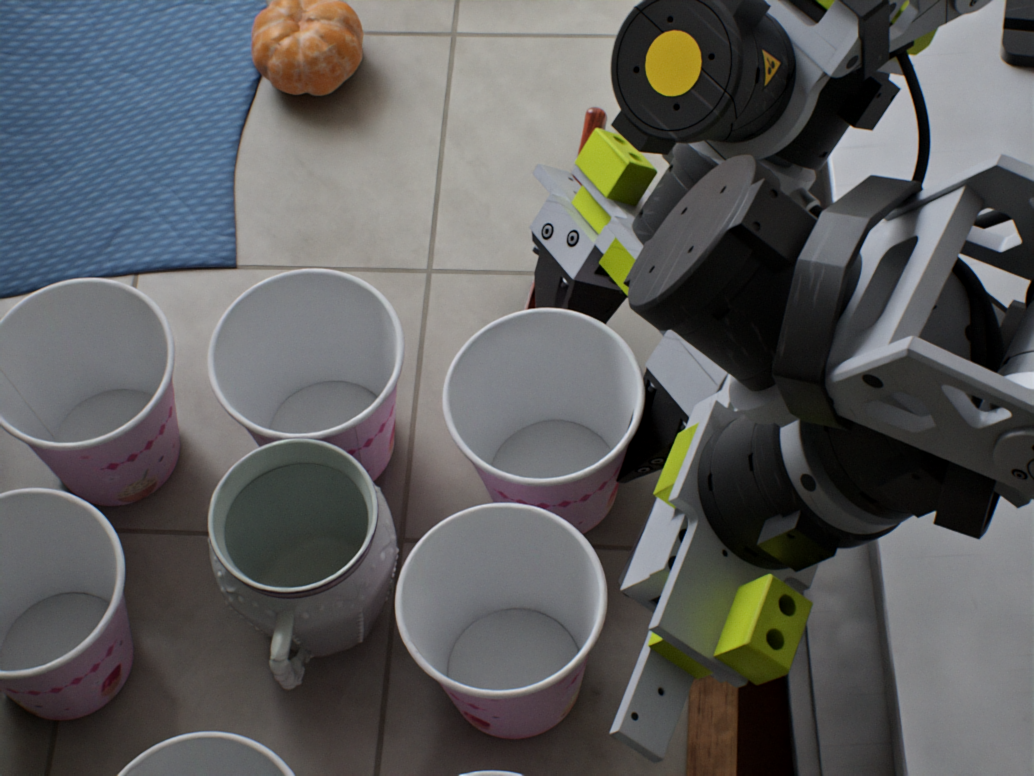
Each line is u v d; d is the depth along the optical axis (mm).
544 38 1233
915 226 718
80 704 1040
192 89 1231
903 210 732
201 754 965
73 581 1073
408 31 1242
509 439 1105
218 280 1171
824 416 709
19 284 1176
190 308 1164
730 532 816
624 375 1044
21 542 1044
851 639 1854
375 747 1040
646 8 926
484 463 1009
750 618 797
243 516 1048
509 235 1172
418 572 996
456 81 1223
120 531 1103
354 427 1034
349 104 1220
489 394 1073
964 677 1059
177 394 1139
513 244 1169
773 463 784
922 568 1088
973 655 1064
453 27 1241
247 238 1182
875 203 713
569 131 1202
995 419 670
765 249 708
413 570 991
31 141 1222
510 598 1055
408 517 1096
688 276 712
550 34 1234
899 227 729
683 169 1004
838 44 932
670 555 822
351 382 1127
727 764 1022
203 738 955
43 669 975
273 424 1118
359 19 1215
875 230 744
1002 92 1221
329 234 1180
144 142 1216
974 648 1066
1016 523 1096
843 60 929
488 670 1046
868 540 792
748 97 913
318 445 1017
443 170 1195
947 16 962
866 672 1839
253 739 1046
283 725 1048
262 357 1093
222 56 1241
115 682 1049
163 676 1064
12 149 1220
